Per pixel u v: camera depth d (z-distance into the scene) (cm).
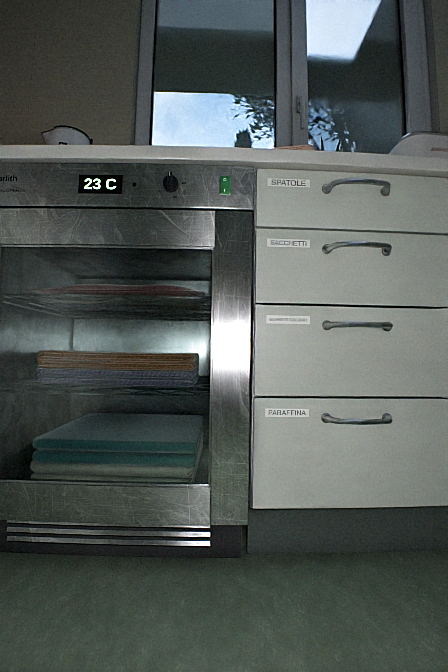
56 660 47.8
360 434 72.4
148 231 71.5
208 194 72.1
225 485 69.9
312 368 72.7
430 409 73.0
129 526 75.2
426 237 74.4
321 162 72.3
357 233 74.1
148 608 59.5
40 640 51.3
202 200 72.0
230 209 72.3
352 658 49.3
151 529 75.6
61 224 71.2
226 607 60.3
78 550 75.0
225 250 71.7
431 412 73.0
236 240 71.9
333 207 74.2
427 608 59.4
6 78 130.7
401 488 72.2
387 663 48.2
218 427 70.3
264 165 73.5
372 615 58.1
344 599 62.4
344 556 76.5
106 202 71.5
